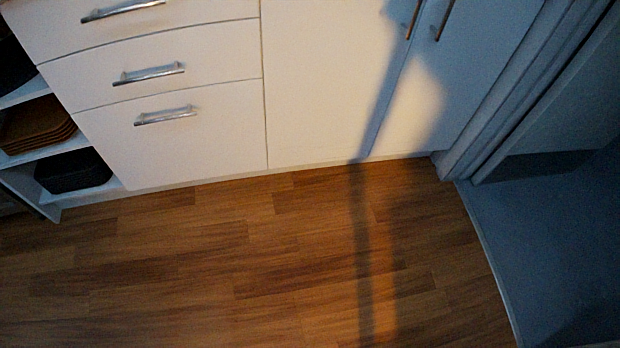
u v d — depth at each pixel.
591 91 0.667
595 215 1.140
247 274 1.019
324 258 1.047
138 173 0.932
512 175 1.149
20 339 0.877
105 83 0.603
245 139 0.889
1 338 0.871
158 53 0.572
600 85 0.641
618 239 1.077
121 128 0.742
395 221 1.114
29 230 1.081
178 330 0.929
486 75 0.756
